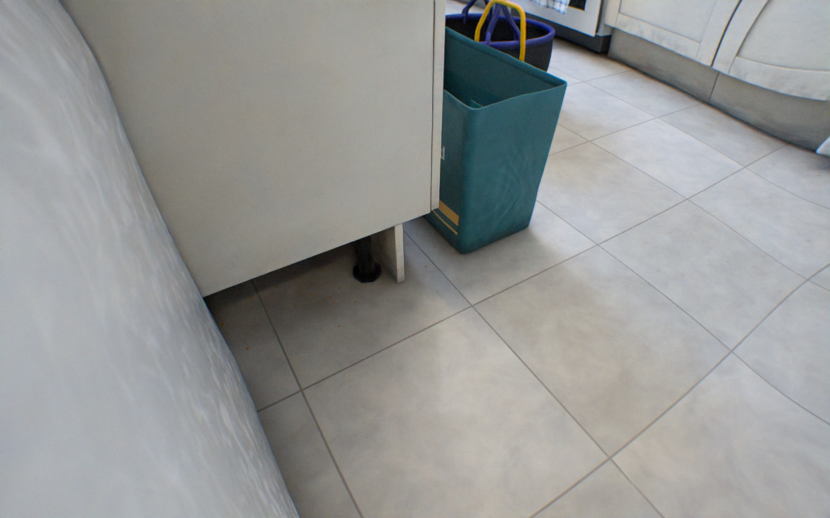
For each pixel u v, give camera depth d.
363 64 0.540
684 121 1.367
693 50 1.389
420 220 0.989
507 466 0.593
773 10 1.179
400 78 0.579
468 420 0.642
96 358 0.126
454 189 0.812
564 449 0.608
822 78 1.143
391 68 0.563
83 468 0.092
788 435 0.606
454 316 0.784
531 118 0.745
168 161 0.485
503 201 0.855
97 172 0.221
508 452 0.607
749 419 0.624
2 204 0.106
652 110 1.417
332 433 0.628
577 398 0.666
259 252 0.628
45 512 0.079
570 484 0.572
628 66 1.723
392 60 0.557
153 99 0.436
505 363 0.712
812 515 0.540
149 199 0.412
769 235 0.950
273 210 0.598
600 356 0.722
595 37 1.761
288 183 0.585
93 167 0.215
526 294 0.822
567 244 0.926
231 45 0.447
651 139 1.267
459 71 0.990
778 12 1.173
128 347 0.166
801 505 0.545
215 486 0.204
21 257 0.103
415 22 0.541
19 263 0.101
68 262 0.133
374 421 0.641
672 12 1.401
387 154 0.642
